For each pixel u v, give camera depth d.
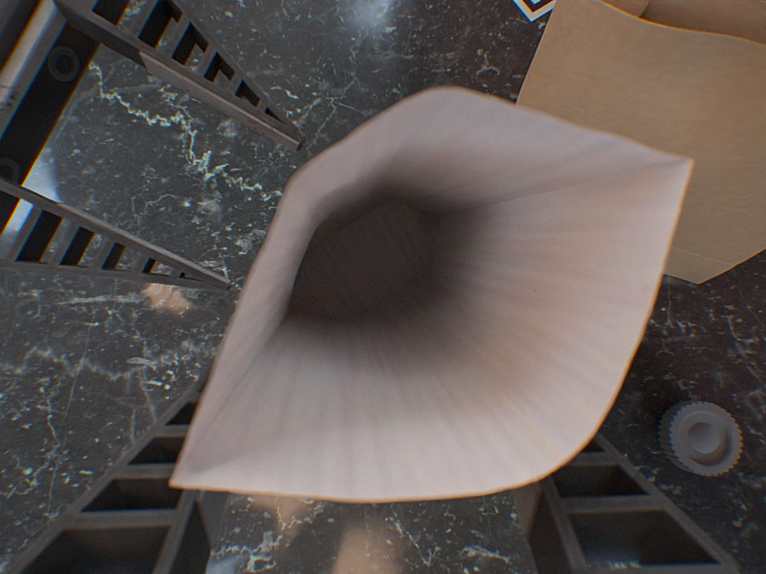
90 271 0.176
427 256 0.293
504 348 0.134
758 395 0.377
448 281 0.231
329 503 0.372
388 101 0.437
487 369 0.133
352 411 0.120
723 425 0.346
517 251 0.149
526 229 0.145
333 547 0.366
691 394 0.378
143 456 0.120
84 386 0.396
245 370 0.135
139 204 0.426
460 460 0.094
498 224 0.172
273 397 0.123
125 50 0.184
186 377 0.395
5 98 0.170
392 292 0.293
